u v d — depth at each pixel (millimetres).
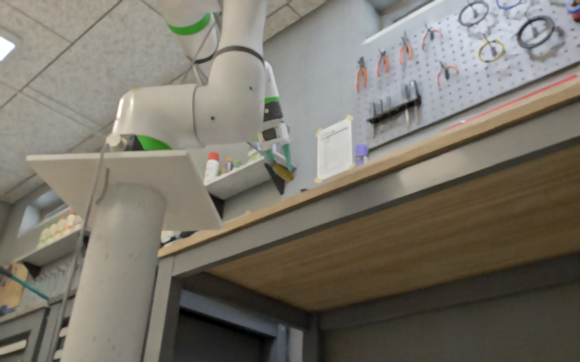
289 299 1912
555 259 1525
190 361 1828
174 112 1087
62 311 765
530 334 1543
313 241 1486
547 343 1504
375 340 1874
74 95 3696
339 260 1595
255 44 1193
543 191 1217
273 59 3069
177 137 1106
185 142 1116
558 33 1868
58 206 4763
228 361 1953
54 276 3789
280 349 2065
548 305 1543
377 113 2302
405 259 1573
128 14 3063
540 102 976
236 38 1181
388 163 1159
